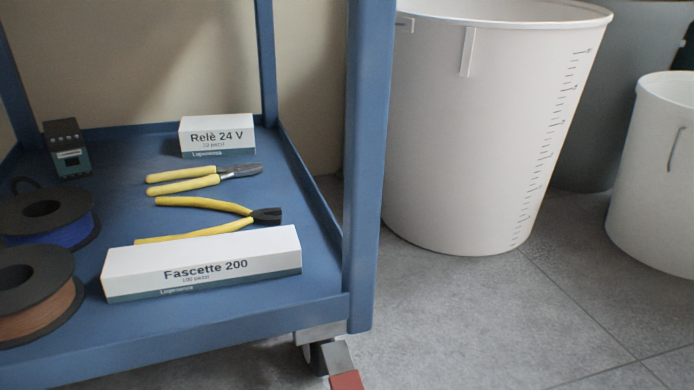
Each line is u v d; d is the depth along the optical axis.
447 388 0.568
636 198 0.778
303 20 0.875
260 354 0.606
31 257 0.458
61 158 0.640
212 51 0.850
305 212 0.617
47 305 0.423
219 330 0.419
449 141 0.689
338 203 0.949
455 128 0.674
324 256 0.535
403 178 0.778
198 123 0.757
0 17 0.725
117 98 0.838
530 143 0.684
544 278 0.756
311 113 0.975
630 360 0.614
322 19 0.885
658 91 0.840
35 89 0.789
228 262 0.472
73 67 0.791
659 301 0.715
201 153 0.752
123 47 0.800
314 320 0.452
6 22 0.731
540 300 0.710
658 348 0.633
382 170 0.387
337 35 0.910
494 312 0.685
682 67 1.047
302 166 0.698
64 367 0.384
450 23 0.599
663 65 0.867
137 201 0.632
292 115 0.963
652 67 0.858
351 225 0.409
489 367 0.597
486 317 0.675
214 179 0.668
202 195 0.650
